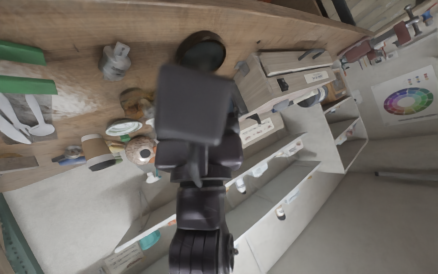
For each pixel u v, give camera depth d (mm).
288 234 1007
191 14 136
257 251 872
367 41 445
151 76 209
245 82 317
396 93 1199
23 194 473
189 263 82
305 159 1107
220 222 99
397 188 1025
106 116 264
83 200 550
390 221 825
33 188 487
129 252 588
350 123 1072
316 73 364
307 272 778
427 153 941
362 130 1146
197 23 150
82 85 162
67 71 135
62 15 90
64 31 100
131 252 591
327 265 765
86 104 200
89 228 544
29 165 240
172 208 580
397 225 783
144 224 513
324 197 1269
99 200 574
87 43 118
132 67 173
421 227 710
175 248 90
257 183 947
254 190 929
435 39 901
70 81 148
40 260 465
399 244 690
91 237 542
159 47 161
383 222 841
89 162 289
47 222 490
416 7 682
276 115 683
